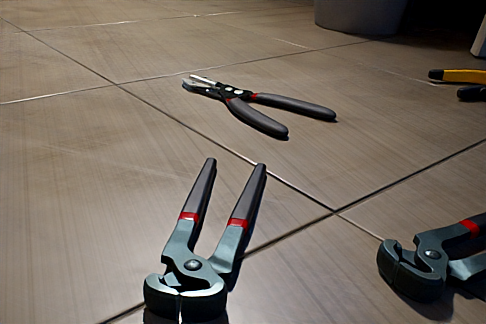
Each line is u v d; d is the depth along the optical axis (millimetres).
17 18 1035
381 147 504
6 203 375
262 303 289
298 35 1003
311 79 717
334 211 387
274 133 513
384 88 692
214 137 508
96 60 760
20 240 334
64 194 391
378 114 593
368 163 468
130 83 662
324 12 1066
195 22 1082
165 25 1037
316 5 1096
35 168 429
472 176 455
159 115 558
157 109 581
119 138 495
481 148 515
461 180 446
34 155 452
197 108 585
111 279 302
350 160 472
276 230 358
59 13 1108
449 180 445
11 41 848
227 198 396
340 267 323
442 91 692
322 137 521
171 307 268
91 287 295
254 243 342
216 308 269
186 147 482
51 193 392
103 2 1277
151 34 950
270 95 606
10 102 576
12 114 541
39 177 415
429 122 576
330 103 623
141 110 570
